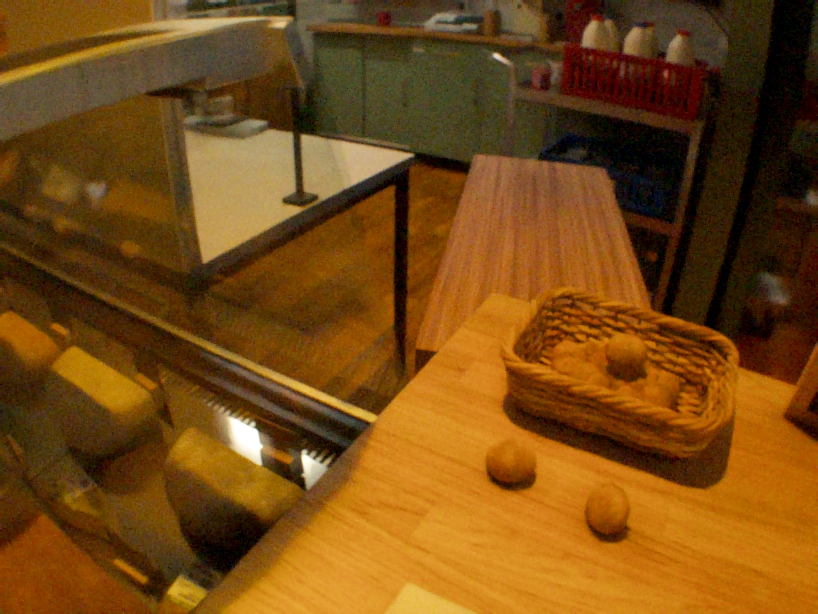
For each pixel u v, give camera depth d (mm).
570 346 514
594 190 1354
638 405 415
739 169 1623
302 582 352
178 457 649
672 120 1450
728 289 1910
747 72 1476
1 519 496
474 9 3680
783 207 1618
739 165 1617
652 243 2075
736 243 1839
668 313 2163
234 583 347
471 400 509
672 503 407
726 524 386
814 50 1357
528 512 405
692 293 1887
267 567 360
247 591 343
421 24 3753
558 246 1084
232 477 629
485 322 613
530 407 492
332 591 347
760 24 1388
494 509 407
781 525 380
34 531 491
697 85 1414
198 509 590
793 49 1427
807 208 1530
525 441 466
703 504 404
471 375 538
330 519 397
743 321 1866
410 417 489
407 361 2083
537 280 971
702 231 1776
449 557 372
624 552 372
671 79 1478
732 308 1906
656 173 1784
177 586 518
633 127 1918
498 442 429
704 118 1486
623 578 354
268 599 339
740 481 421
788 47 1442
